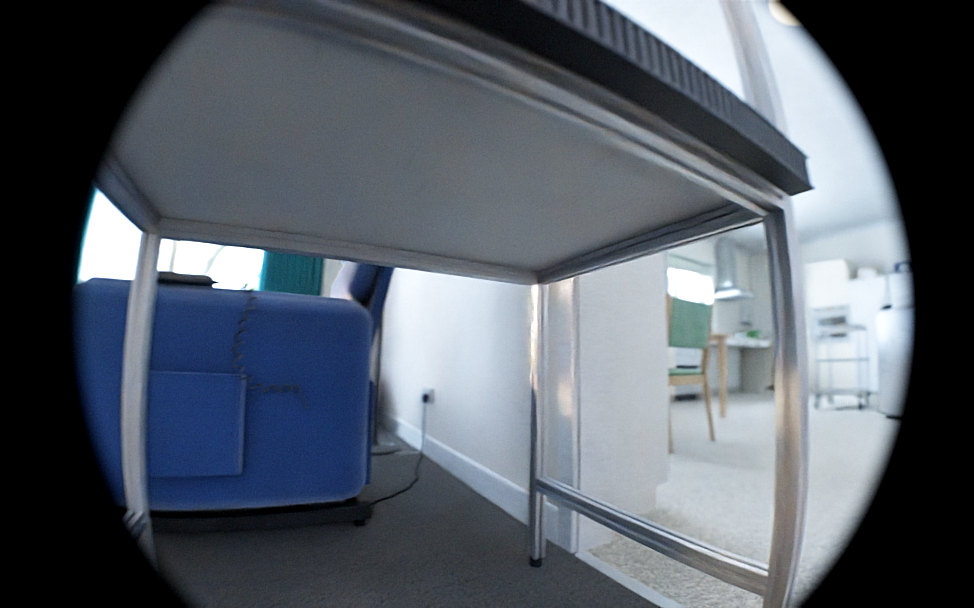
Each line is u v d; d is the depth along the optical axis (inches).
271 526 35.37
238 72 10.28
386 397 109.30
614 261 27.19
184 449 27.28
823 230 218.35
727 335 126.89
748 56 18.48
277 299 34.65
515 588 29.15
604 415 38.56
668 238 22.91
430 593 28.08
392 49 8.53
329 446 34.64
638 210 20.88
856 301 188.54
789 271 16.43
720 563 17.82
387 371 110.54
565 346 38.65
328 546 34.69
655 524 22.90
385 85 11.39
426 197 19.86
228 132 13.43
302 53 9.82
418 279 89.54
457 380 64.34
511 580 30.38
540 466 34.05
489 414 53.35
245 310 31.70
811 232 223.94
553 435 40.34
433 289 79.24
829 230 217.22
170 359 28.83
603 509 25.87
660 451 47.14
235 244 24.13
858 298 187.57
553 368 41.24
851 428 90.53
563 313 39.35
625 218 22.13
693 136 13.08
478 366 57.61
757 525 38.78
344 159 15.95
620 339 45.30
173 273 30.73
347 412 35.83
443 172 17.15
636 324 47.01
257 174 17.01
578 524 35.66
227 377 29.55
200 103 11.49
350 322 36.80
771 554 15.57
